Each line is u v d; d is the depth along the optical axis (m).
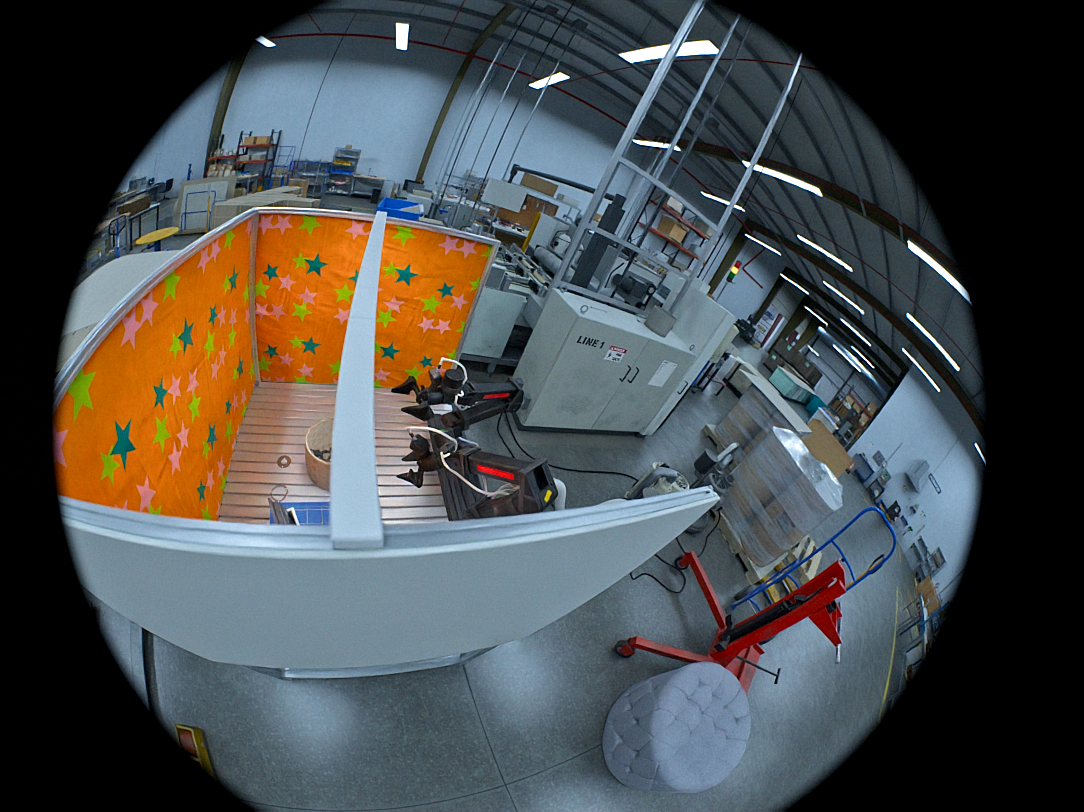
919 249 1.967
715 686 1.190
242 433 0.962
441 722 1.100
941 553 4.471
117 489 0.241
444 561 0.238
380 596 0.261
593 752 1.139
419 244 1.047
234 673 0.811
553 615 0.653
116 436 0.247
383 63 5.670
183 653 0.699
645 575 2.203
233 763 0.446
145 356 0.326
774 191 8.308
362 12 3.115
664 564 2.343
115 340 0.221
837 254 8.347
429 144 8.396
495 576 0.303
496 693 1.303
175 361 0.453
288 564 0.177
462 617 0.407
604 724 1.287
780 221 10.955
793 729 1.256
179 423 0.495
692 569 2.187
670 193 2.045
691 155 10.495
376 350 1.298
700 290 2.812
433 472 1.216
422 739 1.000
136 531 0.111
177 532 0.135
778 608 1.344
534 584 0.374
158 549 0.120
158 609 0.179
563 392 2.642
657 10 2.127
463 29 4.782
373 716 1.003
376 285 0.460
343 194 9.022
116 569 0.111
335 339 1.188
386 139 8.095
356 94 6.304
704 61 3.294
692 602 2.134
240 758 0.493
